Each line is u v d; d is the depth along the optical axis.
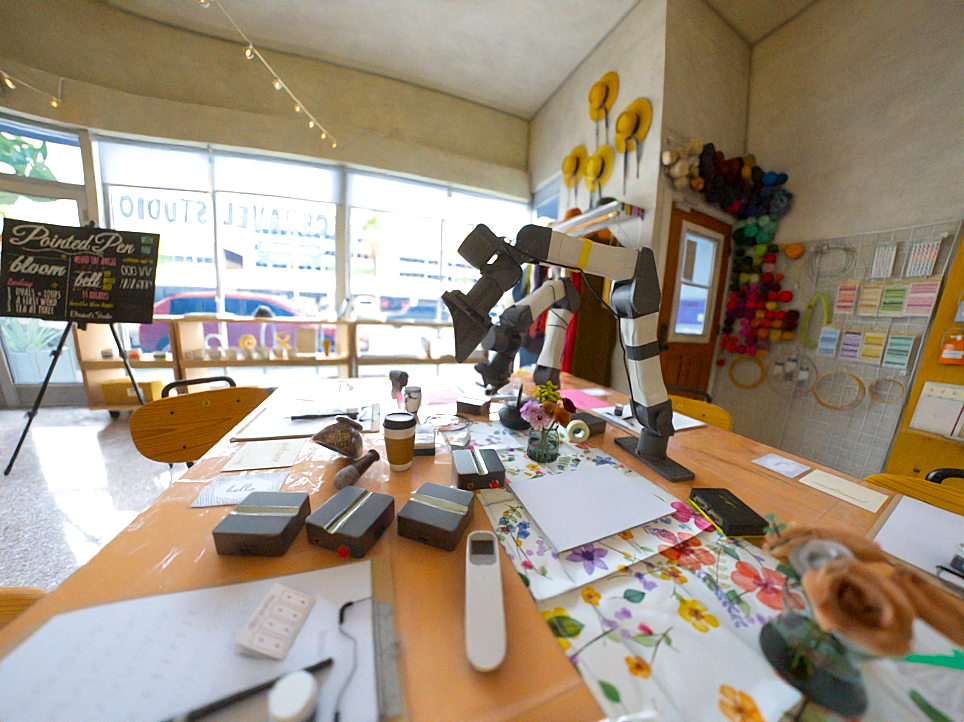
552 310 0.915
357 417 0.772
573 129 2.754
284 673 0.206
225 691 0.187
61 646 0.199
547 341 0.939
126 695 0.176
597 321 2.161
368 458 0.513
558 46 2.397
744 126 2.196
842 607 0.174
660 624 0.269
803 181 1.886
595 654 0.242
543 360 0.938
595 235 1.997
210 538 0.338
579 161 2.672
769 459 0.644
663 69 1.779
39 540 1.000
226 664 0.204
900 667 0.216
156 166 2.265
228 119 2.362
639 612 0.283
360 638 0.243
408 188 3.138
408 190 3.143
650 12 1.809
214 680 0.192
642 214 1.989
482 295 0.503
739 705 0.194
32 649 0.197
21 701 0.173
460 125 3.264
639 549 0.374
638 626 0.268
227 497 0.419
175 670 0.194
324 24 2.215
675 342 2.303
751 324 2.246
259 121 2.459
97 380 2.127
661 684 0.214
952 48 1.297
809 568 0.203
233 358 2.478
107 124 2.036
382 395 1.020
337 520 0.360
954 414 1.248
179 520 0.359
